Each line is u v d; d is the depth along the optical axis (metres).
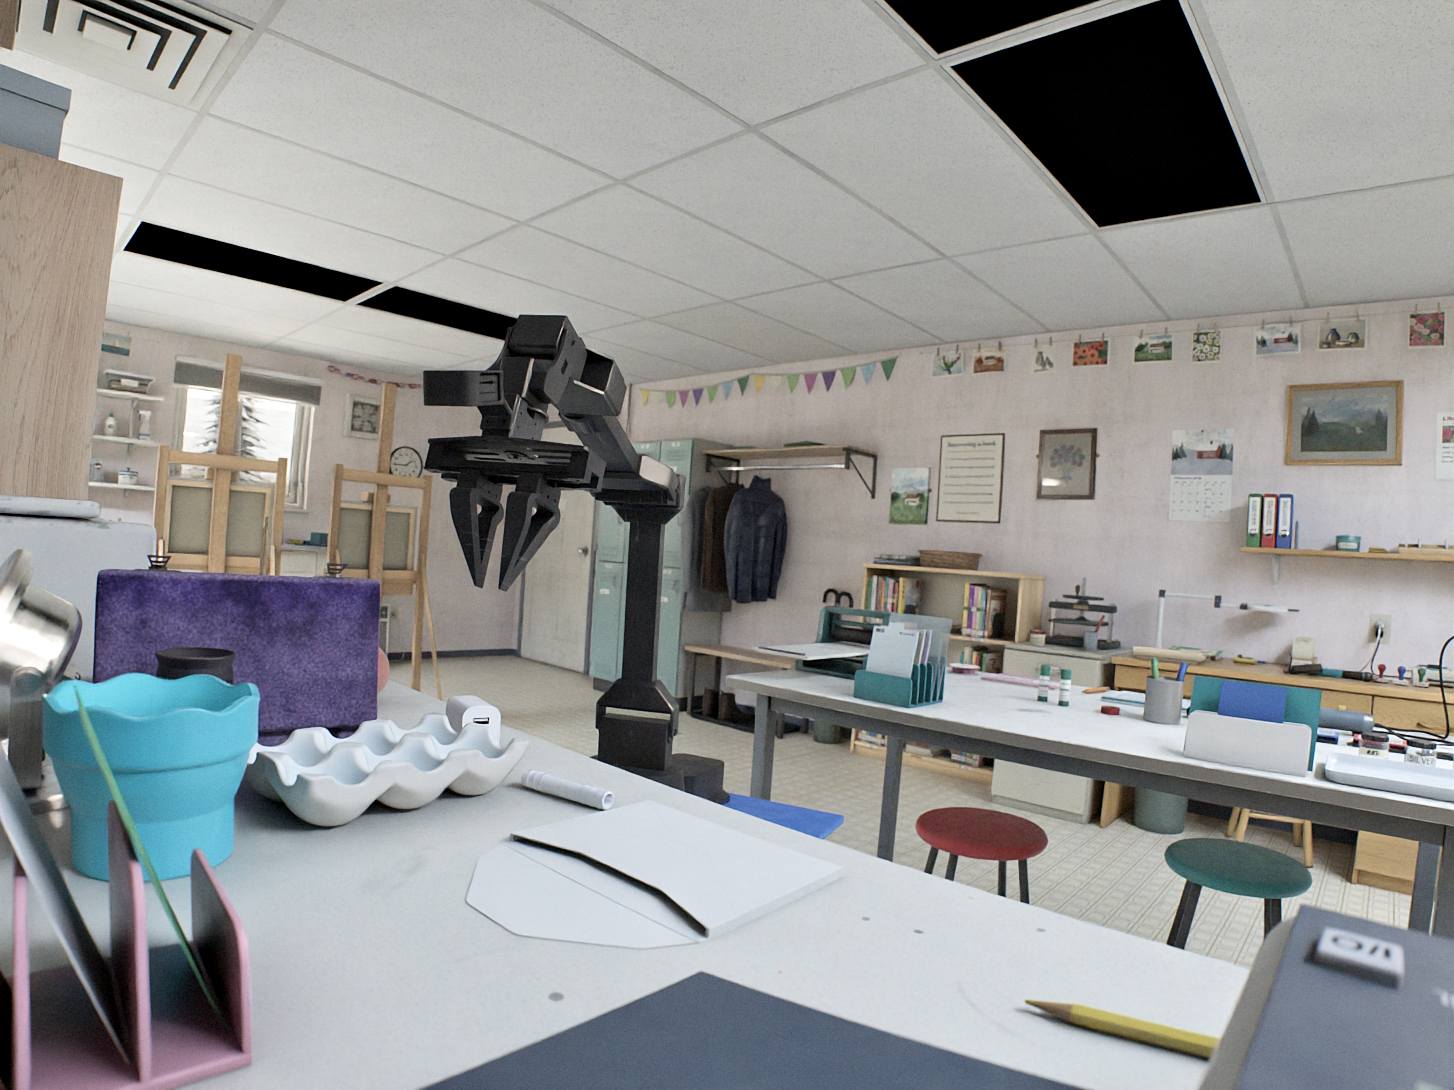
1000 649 4.184
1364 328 3.086
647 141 2.412
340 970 0.279
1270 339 3.342
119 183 1.036
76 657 0.659
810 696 1.848
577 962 0.307
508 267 3.668
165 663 0.430
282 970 0.272
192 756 0.328
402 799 0.450
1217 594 3.484
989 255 3.133
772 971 0.312
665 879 0.387
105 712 0.307
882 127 2.230
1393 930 0.186
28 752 0.375
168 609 0.511
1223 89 1.827
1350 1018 0.146
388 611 6.033
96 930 0.278
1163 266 3.025
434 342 5.207
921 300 3.780
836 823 1.086
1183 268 3.017
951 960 0.326
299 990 0.261
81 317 1.017
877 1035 0.234
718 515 4.987
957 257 3.191
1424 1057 0.132
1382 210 2.306
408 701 0.771
